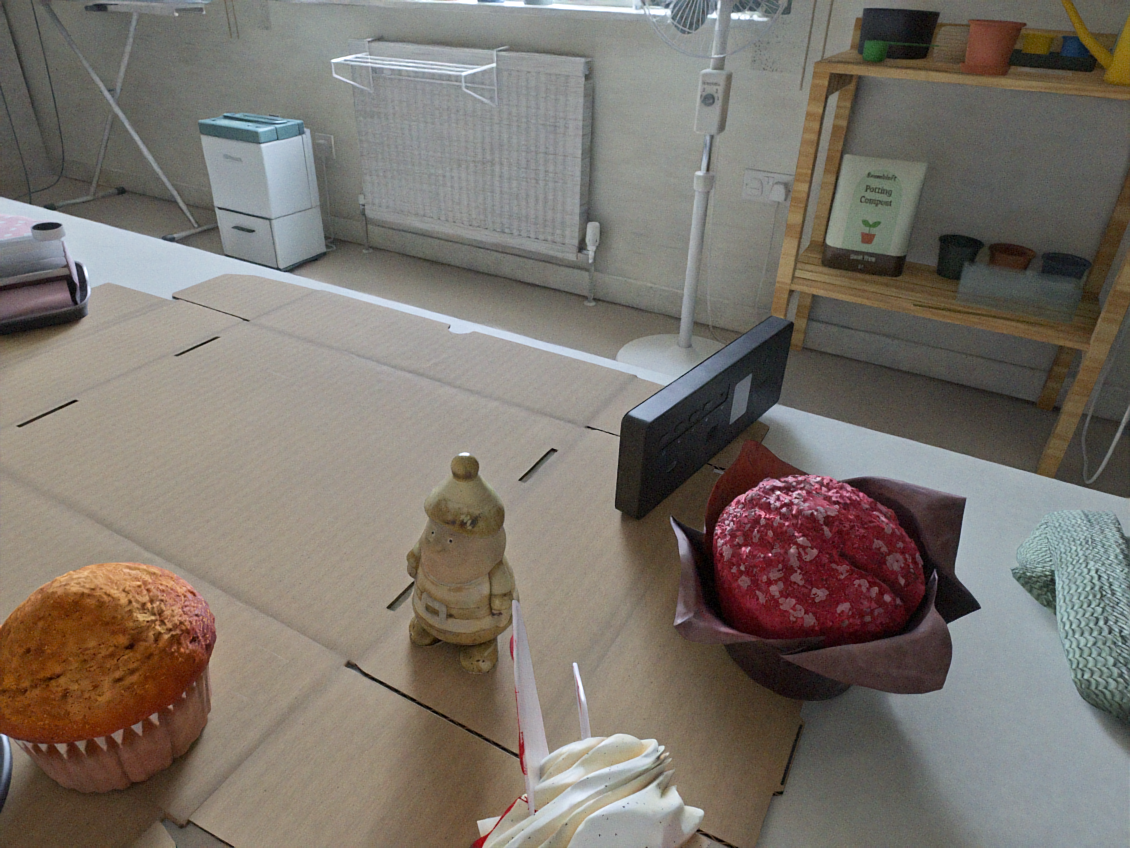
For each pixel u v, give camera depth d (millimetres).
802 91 1964
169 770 256
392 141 2575
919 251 1995
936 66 1554
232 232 2681
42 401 464
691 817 186
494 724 275
